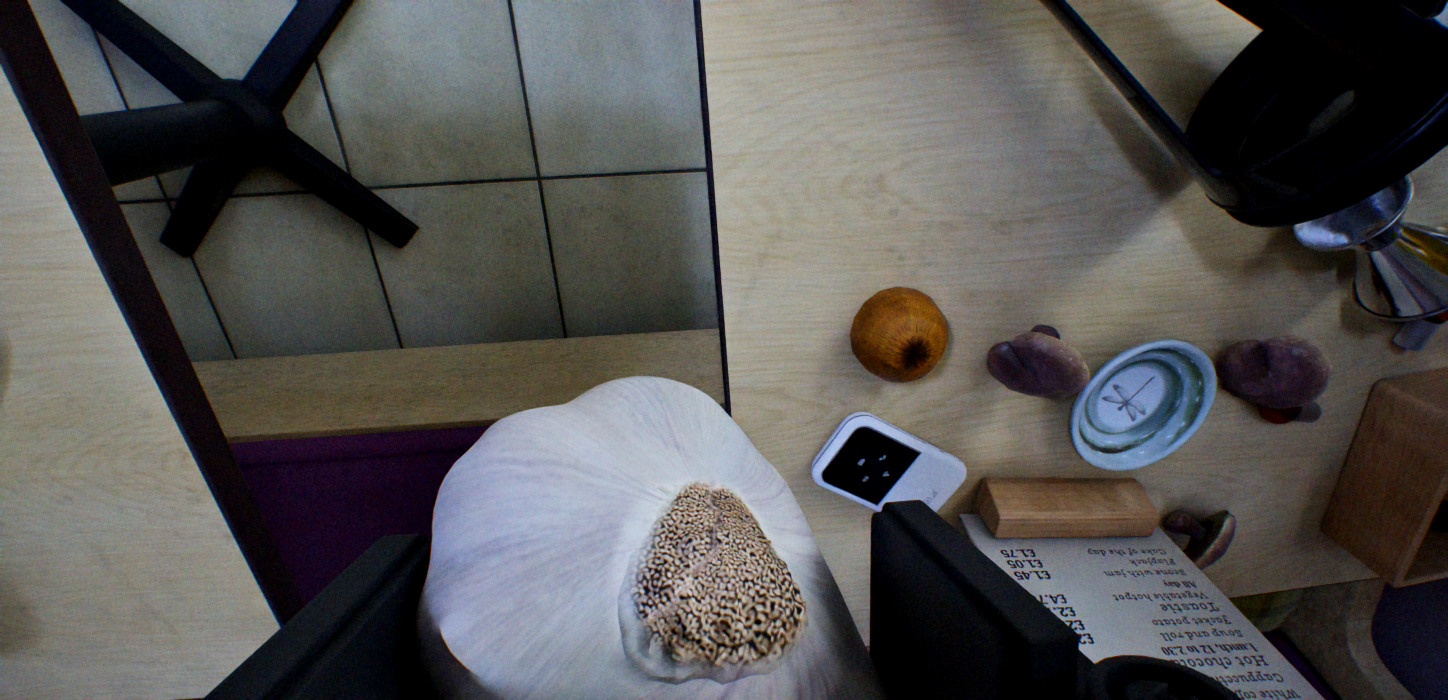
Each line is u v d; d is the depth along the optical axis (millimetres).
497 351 1020
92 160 314
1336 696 878
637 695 70
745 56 302
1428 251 330
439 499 76
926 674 75
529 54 942
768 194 333
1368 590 849
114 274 324
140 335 339
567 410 84
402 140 980
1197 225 363
